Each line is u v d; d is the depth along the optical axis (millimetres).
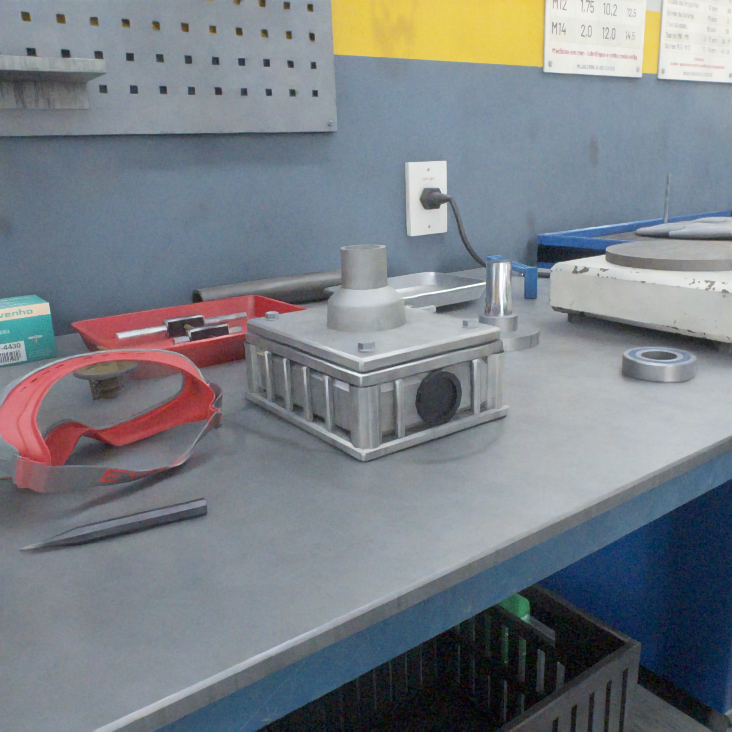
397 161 1152
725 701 1185
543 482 432
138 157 914
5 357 746
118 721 258
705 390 584
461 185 1242
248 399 610
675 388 592
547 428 517
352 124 1089
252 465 475
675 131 1573
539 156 1340
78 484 422
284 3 985
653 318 730
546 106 1323
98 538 384
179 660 289
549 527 386
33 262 867
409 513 401
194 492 439
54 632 310
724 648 1165
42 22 807
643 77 1470
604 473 441
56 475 405
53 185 862
